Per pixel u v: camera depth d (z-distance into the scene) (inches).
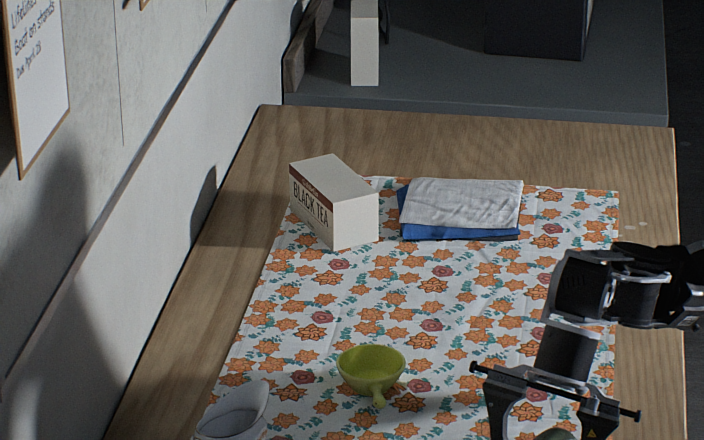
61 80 57.99
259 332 78.40
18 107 53.71
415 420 72.07
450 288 81.89
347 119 99.22
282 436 71.09
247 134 97.53
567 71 111.44
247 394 68.47
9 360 56.75
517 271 83.30
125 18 68.41
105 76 66.15
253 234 86.87
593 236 86.38
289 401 73.25
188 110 83.57
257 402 68.20
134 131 71.04
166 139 79.54
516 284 82.18
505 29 112.75
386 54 114.08
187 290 81.91
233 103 94.14
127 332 74.70
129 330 75.02
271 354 76.73
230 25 91.95
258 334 78.25
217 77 89.62
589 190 90.97
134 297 75.54
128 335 74.90
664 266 68.28
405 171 93.16
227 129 93.02
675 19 205.80
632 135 97.16
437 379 74.87
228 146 93.58
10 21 52.37
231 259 84.58
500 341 77.61
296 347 77.25
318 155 94.99
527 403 73.14
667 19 205.79
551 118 106.58
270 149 95.71
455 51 114.51
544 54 113.02
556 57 112.95
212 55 88.06
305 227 87.43
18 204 56.75
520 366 66.99
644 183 91.75
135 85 70.69
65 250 62.42
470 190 89.91
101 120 66.02
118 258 72.48
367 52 108.30
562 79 110.26
